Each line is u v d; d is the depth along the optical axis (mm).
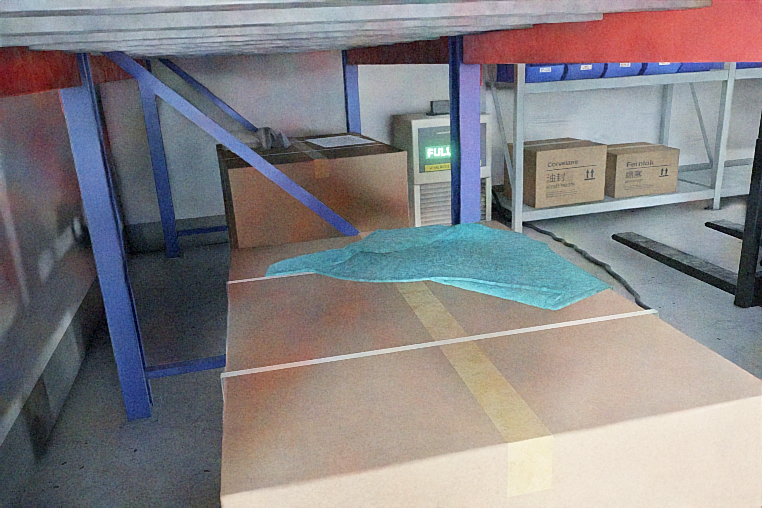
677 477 671
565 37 1144
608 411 650
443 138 3033
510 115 3540
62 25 624
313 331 879
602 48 1040
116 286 1570
